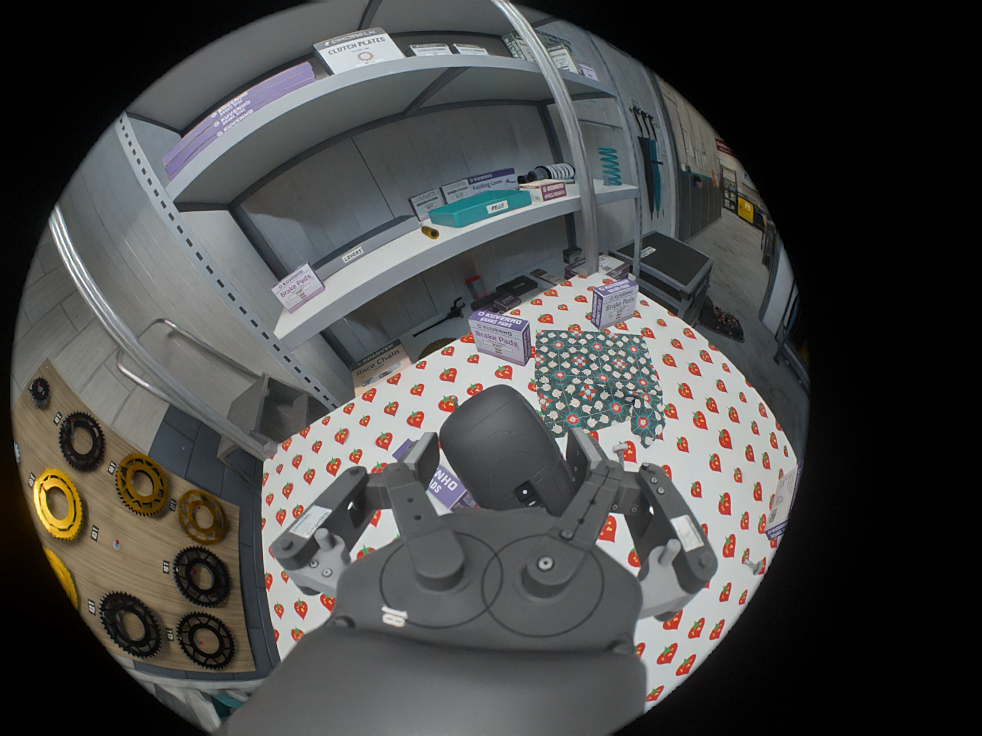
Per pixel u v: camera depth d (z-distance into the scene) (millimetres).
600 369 339
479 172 673
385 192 663
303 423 888
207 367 830
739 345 513
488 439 108
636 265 663
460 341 529
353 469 104
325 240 719
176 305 613
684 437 197
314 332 485
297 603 282
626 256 756
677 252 609
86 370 300
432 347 903
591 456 81
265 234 622
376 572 52
